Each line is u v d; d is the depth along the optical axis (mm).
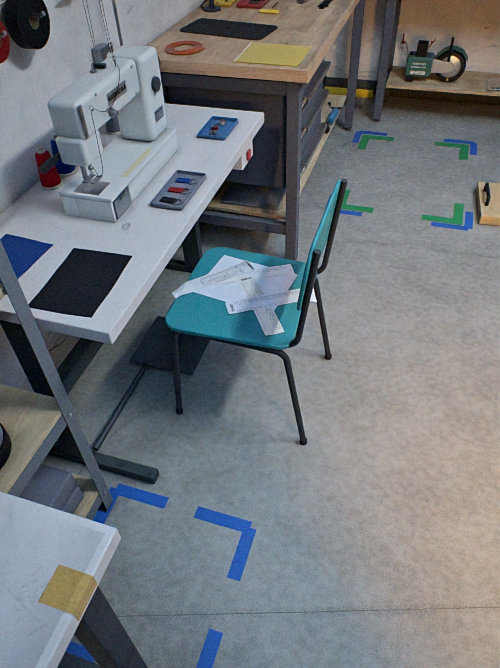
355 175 3155
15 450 1285
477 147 3334
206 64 2010
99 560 707
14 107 1575
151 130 1677
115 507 1733
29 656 630
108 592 1548
